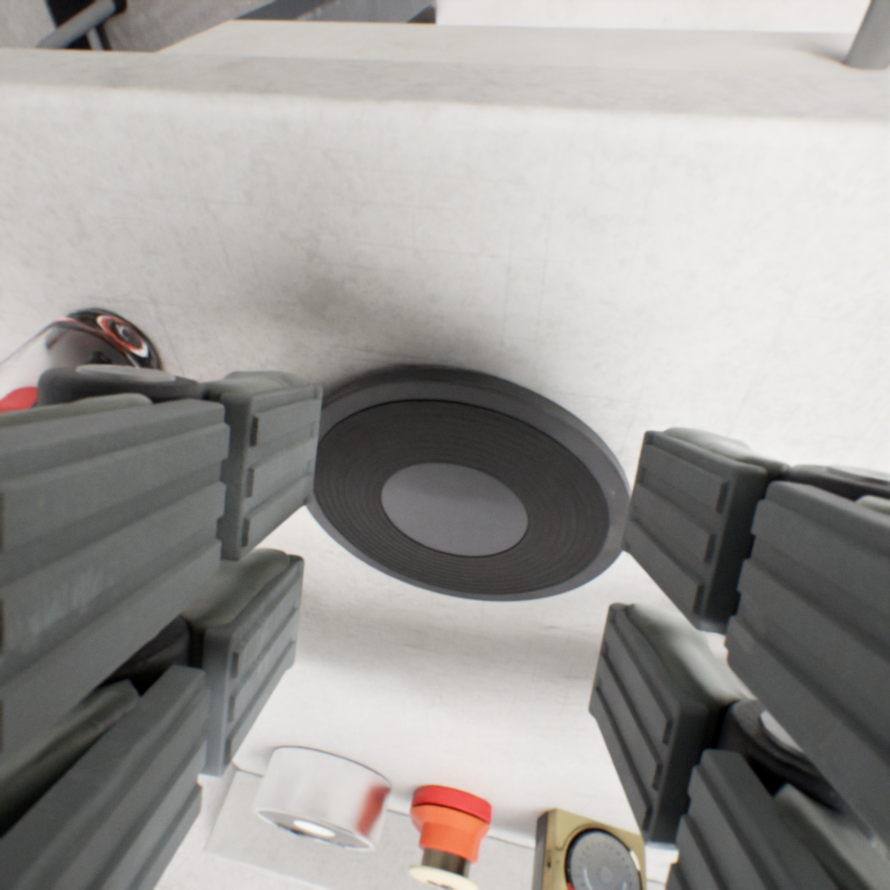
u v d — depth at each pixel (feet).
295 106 0.357
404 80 0.377
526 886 1.593
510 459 0.485
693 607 0.206
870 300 0.357
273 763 1.462
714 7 2.085
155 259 0.461
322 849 1.662
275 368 0.518
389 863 1.636
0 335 0.573
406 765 1.347
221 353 0.520
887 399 0.402
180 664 0.205
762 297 0.371
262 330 0.489
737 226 0.344
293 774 1.396
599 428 0.481
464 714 1.024
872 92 0.336
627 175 0.338
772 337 0.389
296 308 0.464
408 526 0.594
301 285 0.447
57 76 0.404
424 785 1.439
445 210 0.378
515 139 0.338
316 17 1.099
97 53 0.451
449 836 1.332
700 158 0.324
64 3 2.876
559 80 0.369
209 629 0.221
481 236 0.385
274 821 1.514
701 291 0.378
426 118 0.343
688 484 0.223
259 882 1.690
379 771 1.443
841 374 0.397
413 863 1.634
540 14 2.214
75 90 0.385
